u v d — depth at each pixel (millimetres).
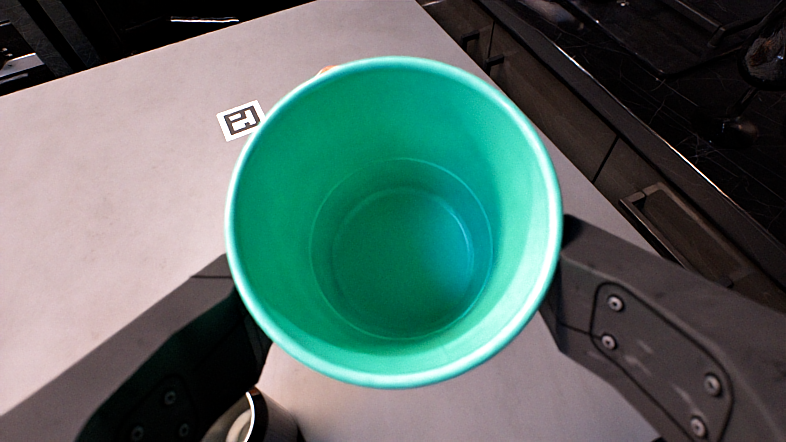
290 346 90
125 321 457
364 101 117
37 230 529
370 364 99
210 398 92
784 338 62
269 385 414
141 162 585
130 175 572
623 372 85
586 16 578
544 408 391
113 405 70
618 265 84
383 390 406
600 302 85
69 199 554
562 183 531
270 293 104
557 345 100
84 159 593
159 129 619
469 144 128
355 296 187
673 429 74
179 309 90
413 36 713
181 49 725
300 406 402
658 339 73
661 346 73
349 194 176
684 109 481
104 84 683
